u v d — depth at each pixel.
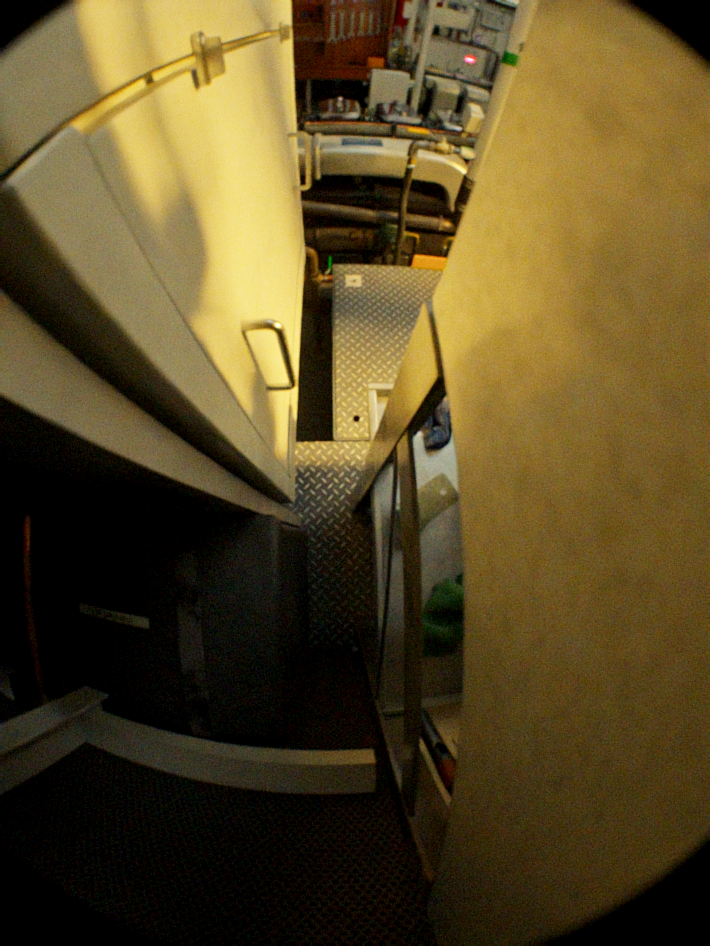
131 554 0.382
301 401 1.512
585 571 0.053
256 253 0.302
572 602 0.056
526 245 0.067
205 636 0.361
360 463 0.985
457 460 0.132
